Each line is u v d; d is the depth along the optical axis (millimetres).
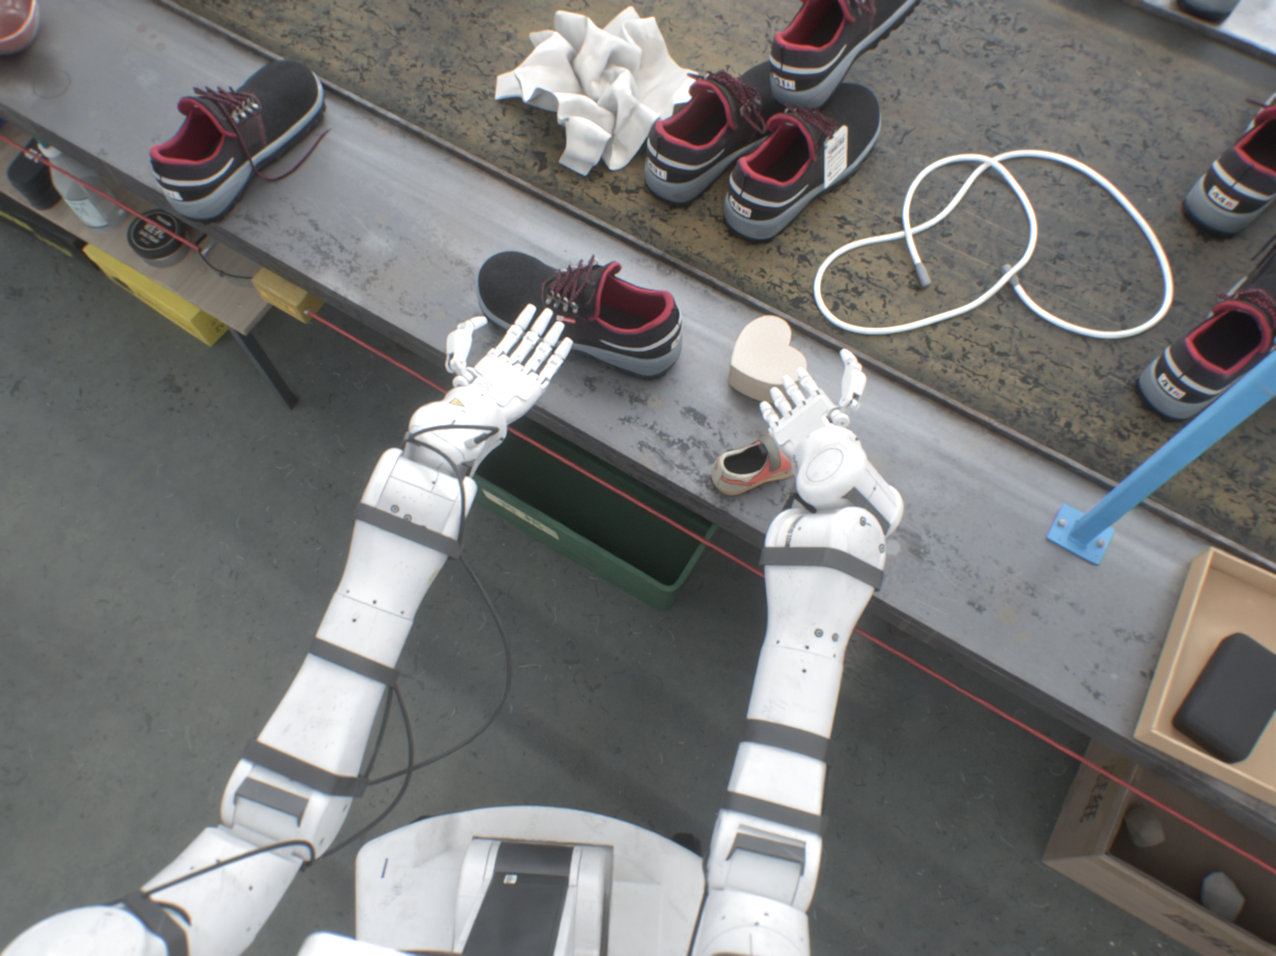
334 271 1455
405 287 1443
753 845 890
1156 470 1076
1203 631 1233
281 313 2306
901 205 1486
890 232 1468
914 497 1309
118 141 1551
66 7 1660
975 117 1546
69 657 2006
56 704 1971
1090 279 1432
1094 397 1361
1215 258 1443
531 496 2118
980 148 1524
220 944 780
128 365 2259
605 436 1348
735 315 1418
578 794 1893
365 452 2169
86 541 2100
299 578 2063
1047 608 1250
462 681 1977
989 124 1541
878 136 1535
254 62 1608
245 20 1643
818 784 924
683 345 1400
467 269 1453
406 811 1886
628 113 1467
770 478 1311
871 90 1570
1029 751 1912
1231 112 1543
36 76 1603
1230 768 1131
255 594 2051
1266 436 1335
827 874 1834
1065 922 1798
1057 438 1338
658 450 1340
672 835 1863
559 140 1540
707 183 1474
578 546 1894
